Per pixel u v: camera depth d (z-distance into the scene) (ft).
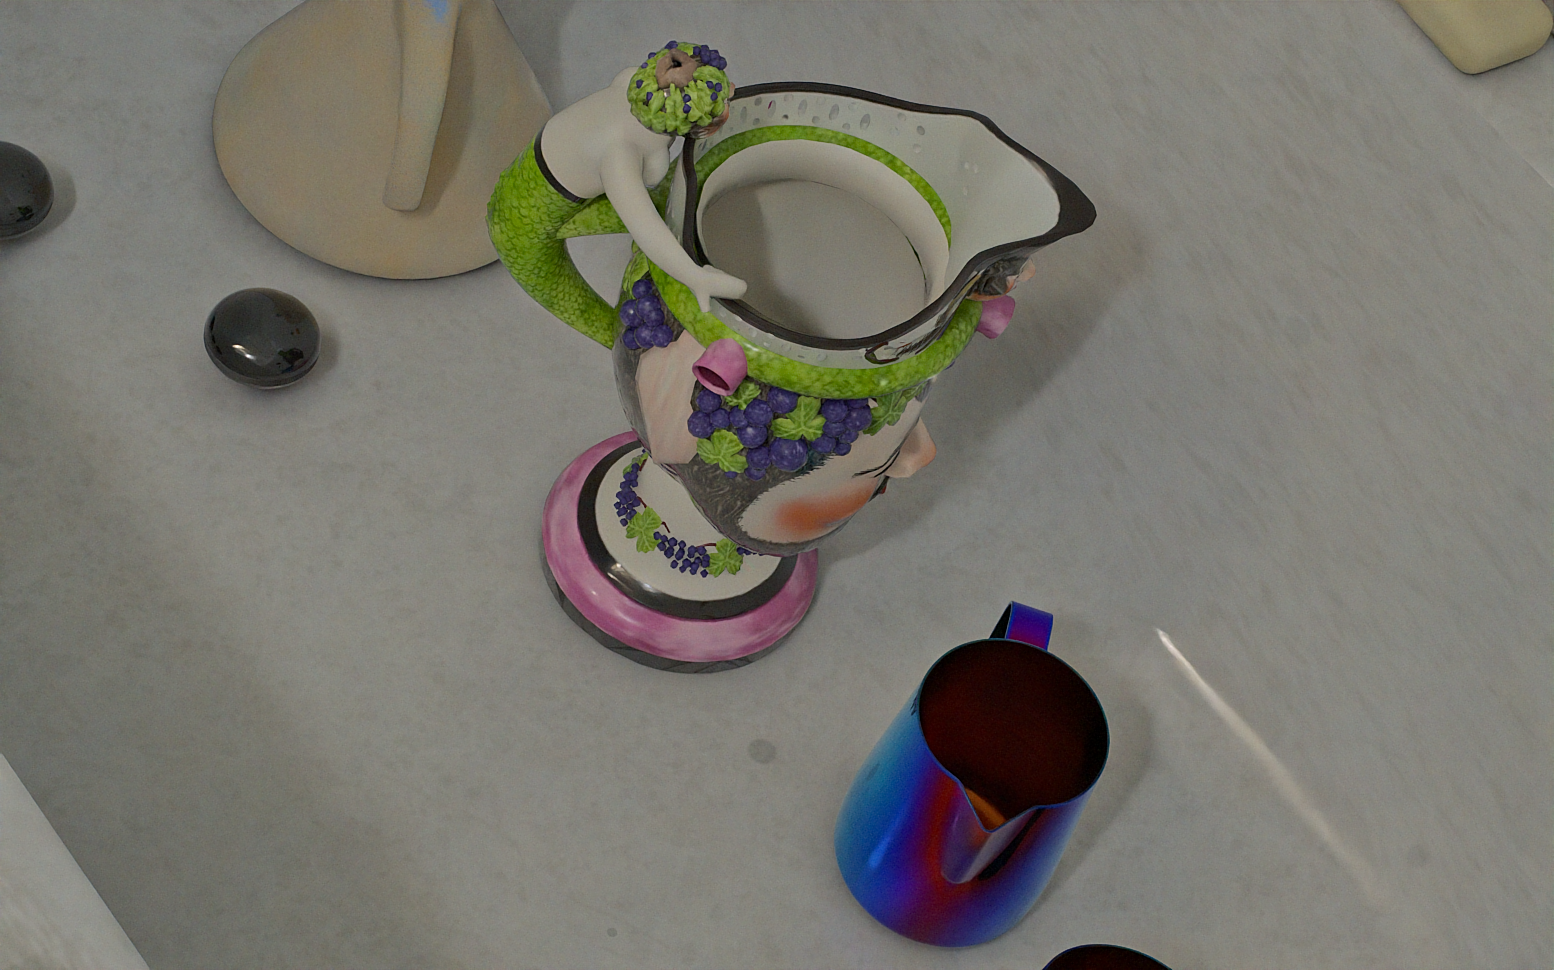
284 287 4.863
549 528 4.660
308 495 4.656
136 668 4.417
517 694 4.548
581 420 4.856
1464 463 4.428
